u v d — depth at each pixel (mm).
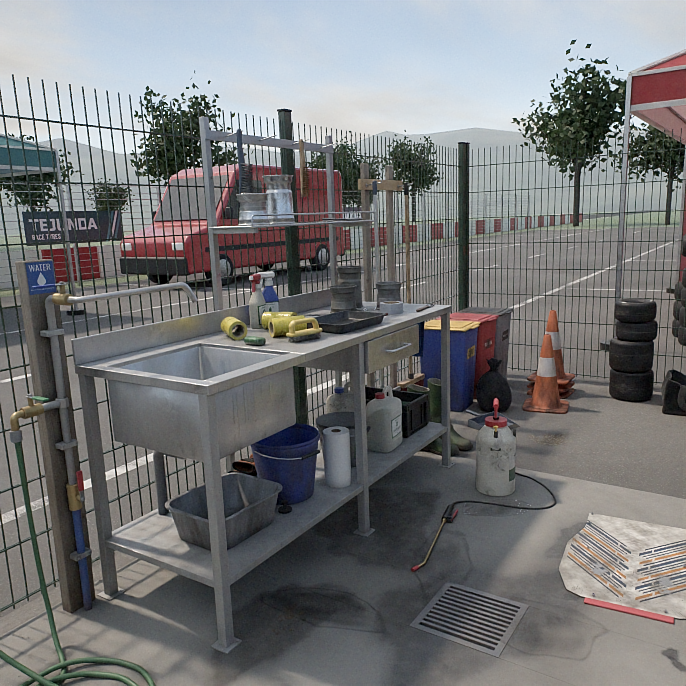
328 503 2506
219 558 1963
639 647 1967
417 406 3285
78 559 2200
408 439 3183
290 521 2370
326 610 2201
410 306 3270
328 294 3402
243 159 2691
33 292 2034
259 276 2783
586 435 3794
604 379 4810
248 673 1914
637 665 1892
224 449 1996
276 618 2168
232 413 2013
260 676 1899
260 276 2795
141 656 2009
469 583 2329
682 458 3405
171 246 12610
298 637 2067
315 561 2515
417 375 4302
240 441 2055
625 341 4360
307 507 2479
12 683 1919
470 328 4230
